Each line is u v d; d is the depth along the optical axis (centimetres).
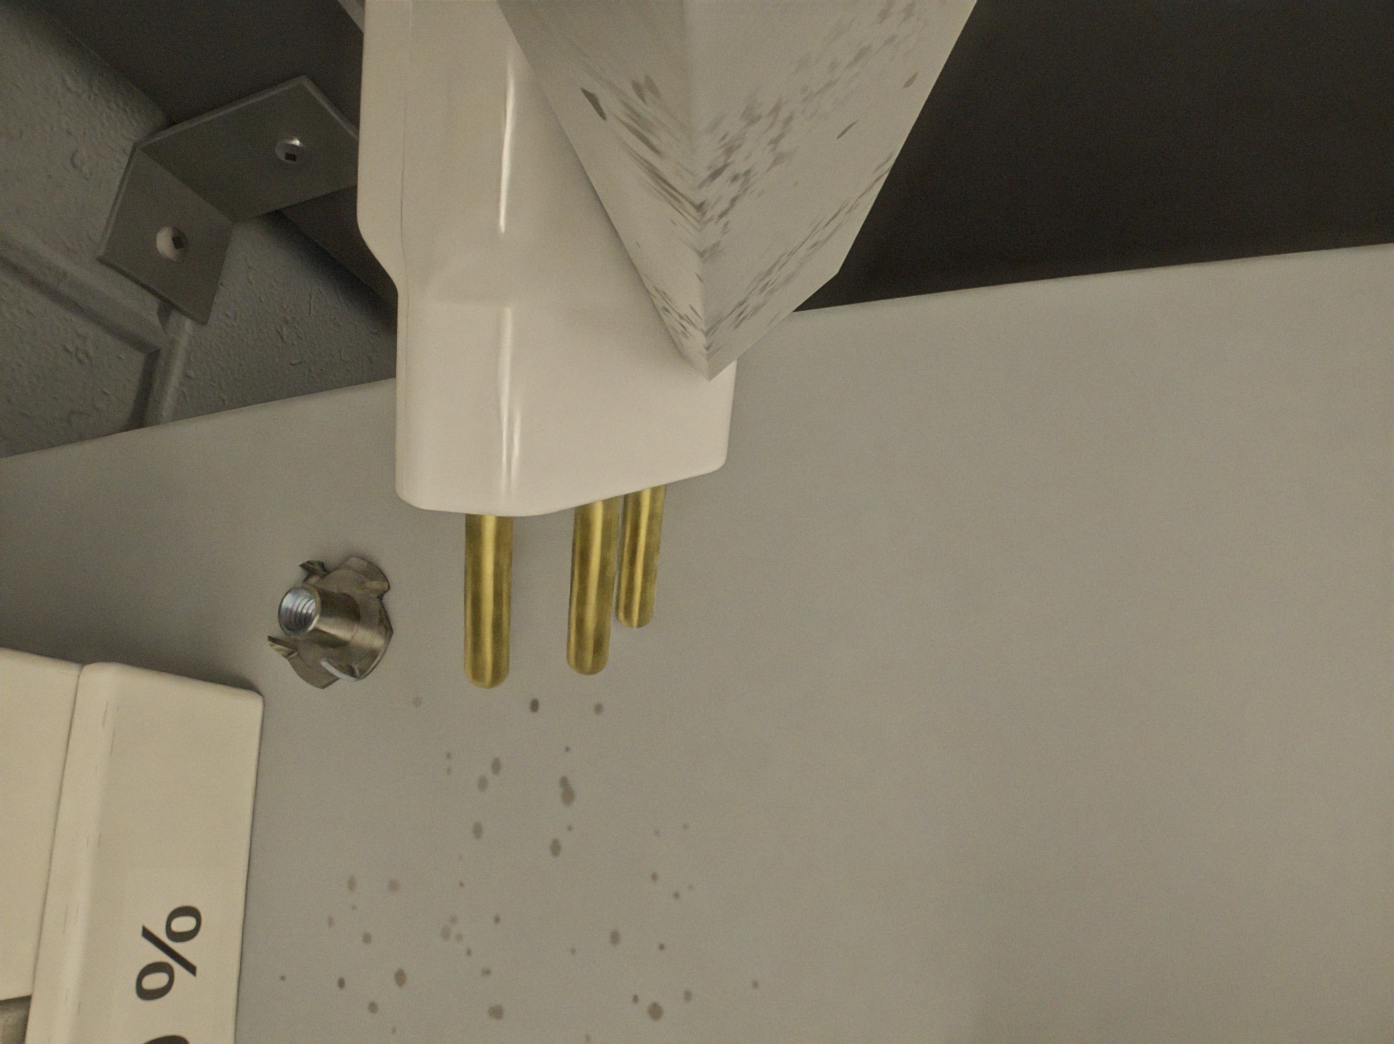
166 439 14.8
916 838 9.1
